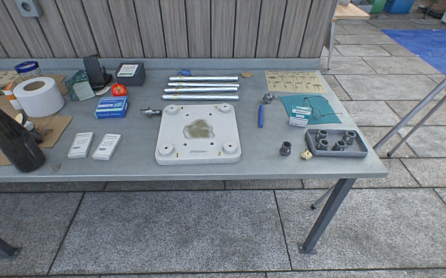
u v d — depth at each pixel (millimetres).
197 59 1310
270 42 1273
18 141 730
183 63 1323
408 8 4708
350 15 1392
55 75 1276
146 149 887
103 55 1301
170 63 1322
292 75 1306
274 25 1216
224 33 1237
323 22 1211
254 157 862
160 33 1231
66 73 1300
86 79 1189
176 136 899
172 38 1249
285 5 1161
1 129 695
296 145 909
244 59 1315
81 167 821
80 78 1181
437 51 3446
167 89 1151
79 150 859
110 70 1330
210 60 1315
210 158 821
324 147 856
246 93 1171
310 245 1320
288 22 1208
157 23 1198
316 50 1307
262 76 1296
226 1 1140
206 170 817
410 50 3463
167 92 1157
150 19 1185
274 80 1265
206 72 1323
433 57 3297
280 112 1061
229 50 1297
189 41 1261
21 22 1182
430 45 3605
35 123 985
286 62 1332
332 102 1121
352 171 819
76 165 827
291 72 1331
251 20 1198
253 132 961
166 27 1212
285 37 1257
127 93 1161
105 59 1299
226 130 927
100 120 1008
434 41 3722
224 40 1261
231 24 1209
